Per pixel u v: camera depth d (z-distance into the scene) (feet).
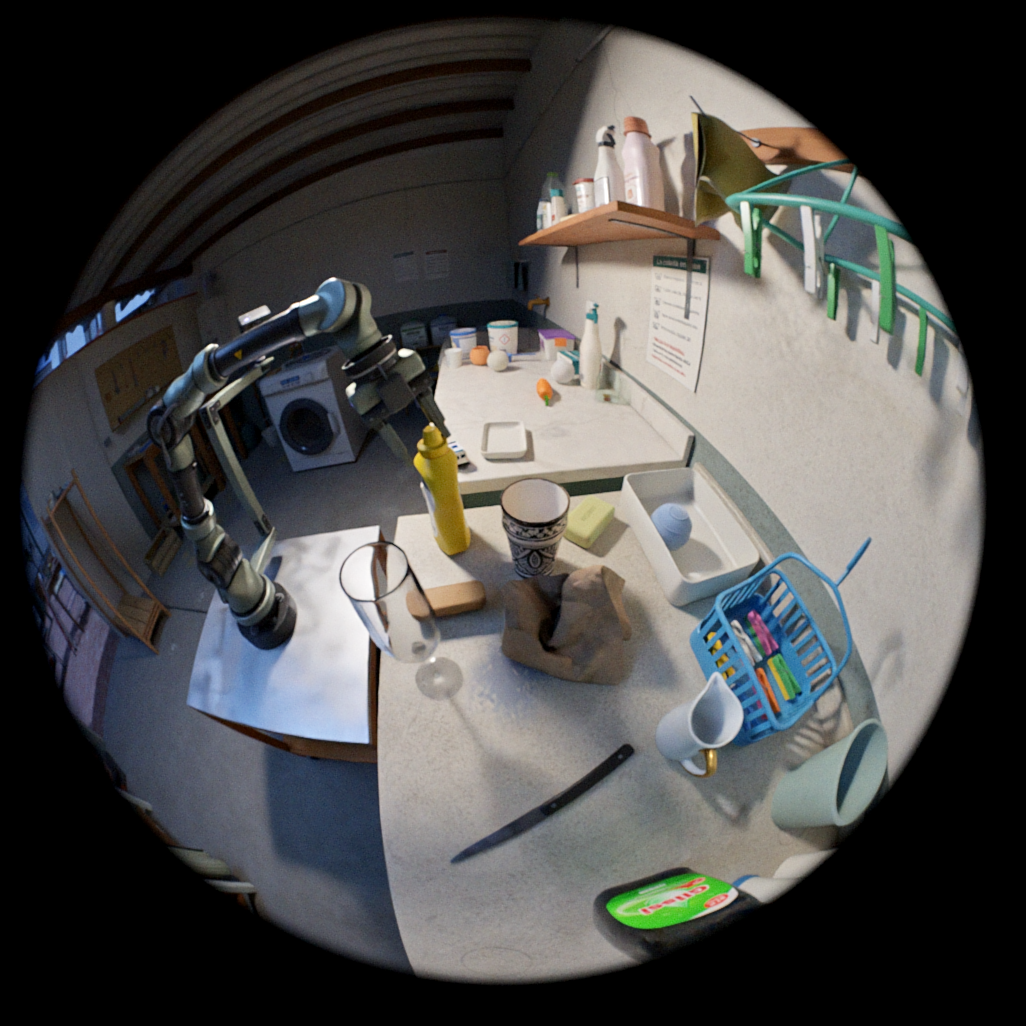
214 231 4.183
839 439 0.736
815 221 0.209
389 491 6.661
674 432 2.042
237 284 6.177
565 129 1.905
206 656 1.537
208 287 5.458
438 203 6.257
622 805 0.658
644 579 1.423
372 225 6.357
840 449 0.738
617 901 0.261
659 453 2.063
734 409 1.443
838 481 0.770
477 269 7.846
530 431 2.340
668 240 1.495
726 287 1.184
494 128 4.379
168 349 5.049
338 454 7.361
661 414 2.177
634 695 1.002
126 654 2.511
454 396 2.952
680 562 1.461
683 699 0.943
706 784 0.629
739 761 0.652
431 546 1.670
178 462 0.937
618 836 0.556
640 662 1.107
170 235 2.302
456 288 8.164
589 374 2.854
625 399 2.751
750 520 1.420
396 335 8.839
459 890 0.407
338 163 4.354
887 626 0.406
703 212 0.727
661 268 1.693
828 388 0.740
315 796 2.108
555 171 2.780
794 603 0.894
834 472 0.790
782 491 1.150
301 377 5.762
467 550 1.640
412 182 5.618
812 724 0.608
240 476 1.885
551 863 0.504
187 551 5.301
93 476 2.455
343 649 1.794
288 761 2.410
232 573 1.479
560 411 2.584
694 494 1.773
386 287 7.786
